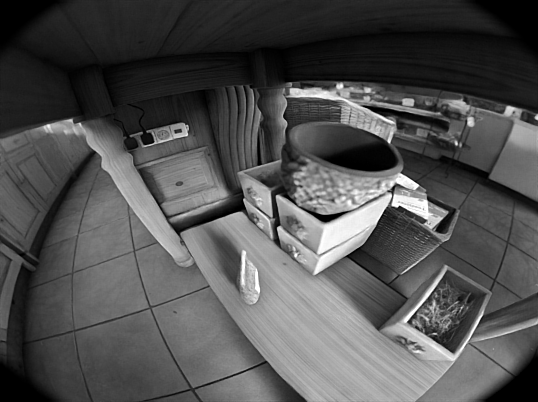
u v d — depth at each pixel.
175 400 0.251
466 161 1.140
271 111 0.476
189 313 0.504
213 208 0.862
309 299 0.396
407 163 1.316
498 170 0.853
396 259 0.544
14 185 0.631
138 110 0.486
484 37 0.083
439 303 0.278
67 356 0.298
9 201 0.566
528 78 0.077
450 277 0.304
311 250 0.395
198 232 0.614
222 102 0.507
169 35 0.177
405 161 1.349
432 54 0.154
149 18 0.109
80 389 0.209
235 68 0.387
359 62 0.250
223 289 0.433
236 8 0.122
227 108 0.530
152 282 0.604
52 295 0.500
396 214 0.464
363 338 0.296
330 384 0.218
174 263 0.681
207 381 0.314
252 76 0.420
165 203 0.736
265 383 0.312
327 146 0.389
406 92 1.555
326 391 0.205
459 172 1.170
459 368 0.232
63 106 0.174
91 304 0.497
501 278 0.434
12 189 0.609
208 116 0.616
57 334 0.360
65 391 0.182
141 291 0.568
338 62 0.280
